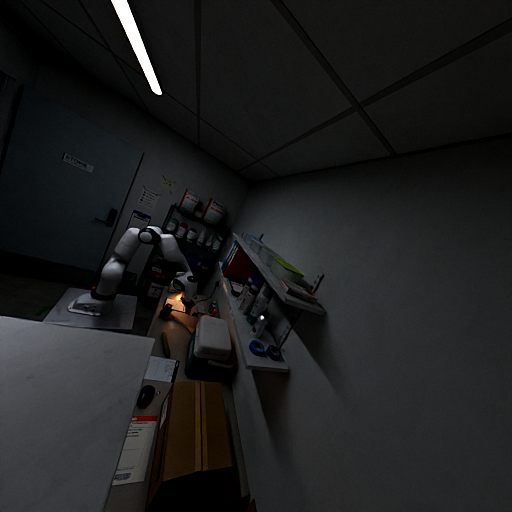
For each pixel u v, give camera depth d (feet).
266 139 4.014
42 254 6.962
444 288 1.582
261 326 2.894
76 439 0.466
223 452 2.294
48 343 0.628
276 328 3.289
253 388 3.194
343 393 1.942
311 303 2.501
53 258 7.141
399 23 1.290
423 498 1.259
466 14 1.109
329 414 1.979
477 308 1.381
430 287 1.665
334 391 2.027
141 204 7.943
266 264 3.520
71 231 7.066
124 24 2.520
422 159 2.191
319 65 1.864
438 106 1.662
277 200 5.570
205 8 1.910
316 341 2.472
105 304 3.796
